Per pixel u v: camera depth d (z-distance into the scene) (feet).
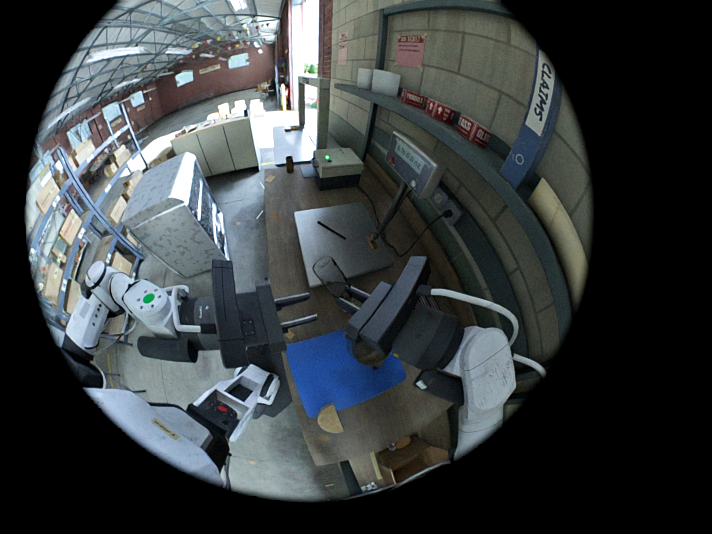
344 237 2.066
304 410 0.880
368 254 1.934
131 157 4.091
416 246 2.261
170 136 16.260
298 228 2.202
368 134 3.251
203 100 41.203
